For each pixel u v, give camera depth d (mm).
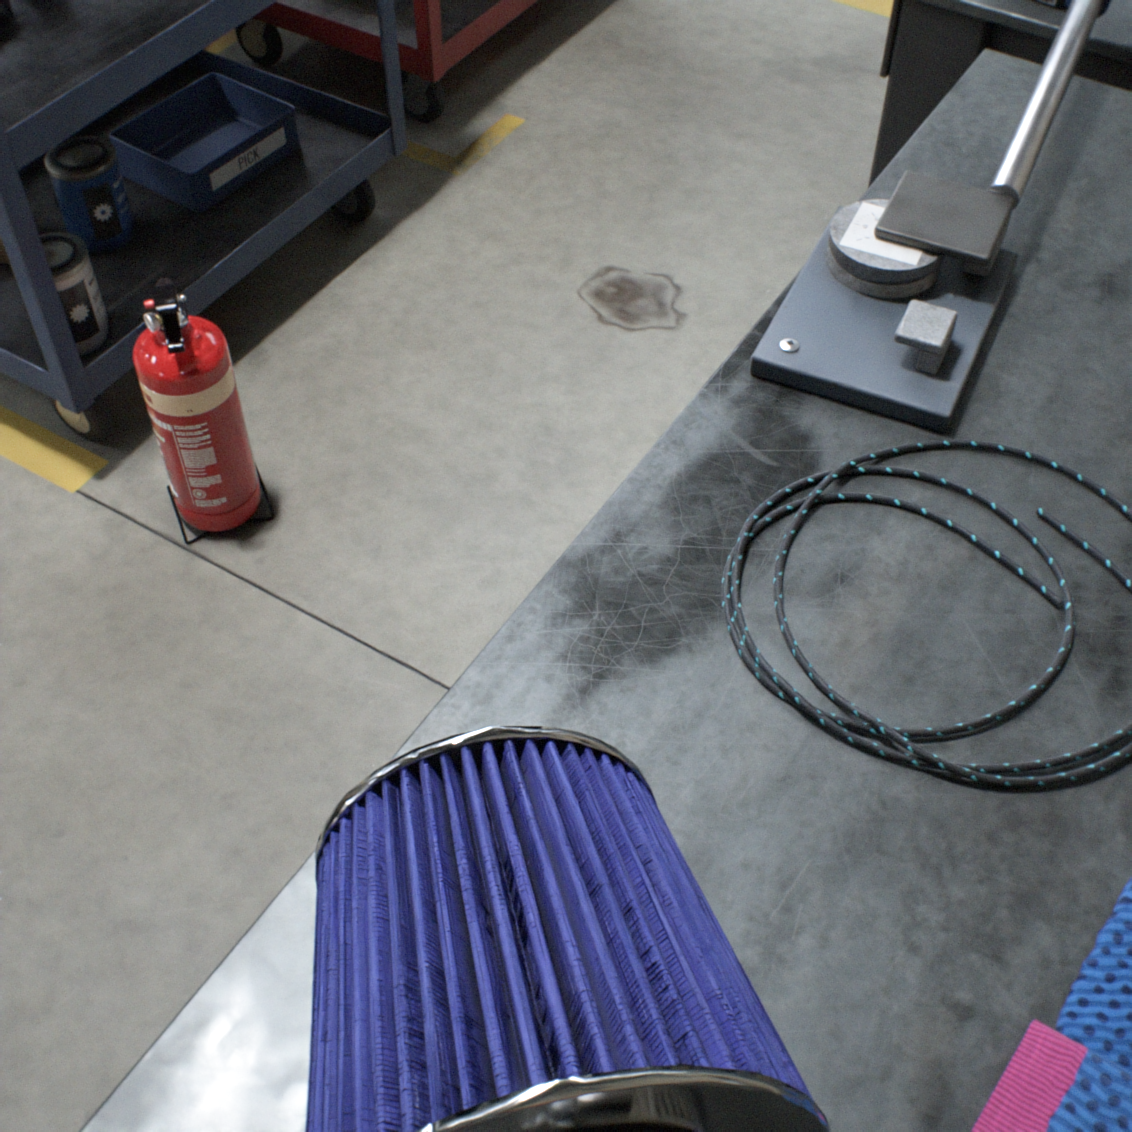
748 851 529
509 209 2302
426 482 1902
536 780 418
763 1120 356
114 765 1612
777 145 2422
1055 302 737
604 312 2132
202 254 2011
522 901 376
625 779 440
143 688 1682
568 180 2355
